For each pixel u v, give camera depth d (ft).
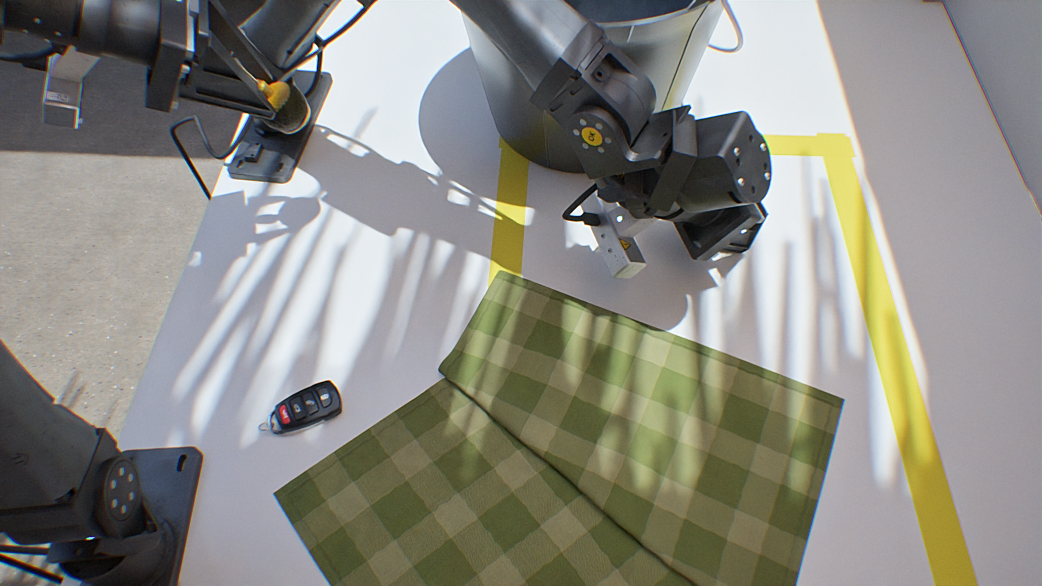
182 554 1.962
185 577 1.936
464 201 2.661
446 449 2.118
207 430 2.174
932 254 2.475
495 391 2.185
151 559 1.857
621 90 1.809
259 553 1.967
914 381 2.208
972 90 2.930
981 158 2.720
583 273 2.466
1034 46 2.619
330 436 2.153
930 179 2.667
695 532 1.960
